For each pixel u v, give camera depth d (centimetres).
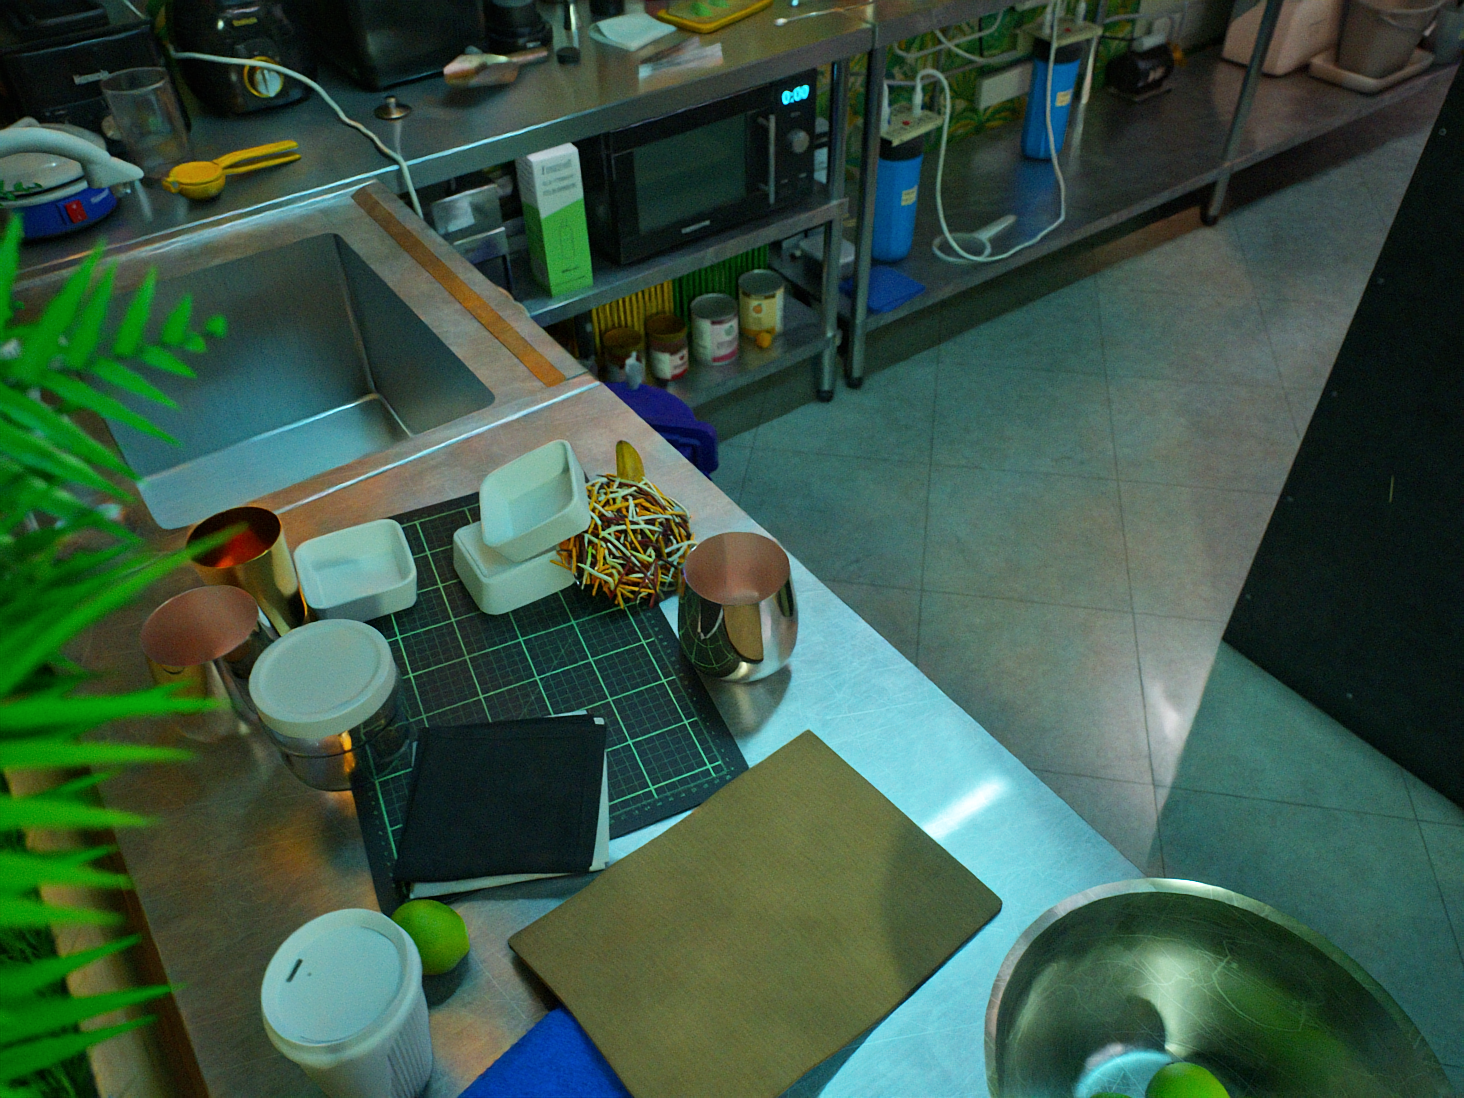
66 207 158.4
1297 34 350.1
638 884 85.2
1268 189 345.7
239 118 191.1
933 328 295.9
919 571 231.3
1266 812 188.9
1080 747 199.0
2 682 25.0
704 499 118.7
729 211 227.1
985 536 238.4
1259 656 209.9
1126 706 205.2
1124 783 193.4
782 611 94.6
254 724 94.1
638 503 109.9
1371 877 180.2
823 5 224.7
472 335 144.0
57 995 57.5
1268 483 248.5
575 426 128.3
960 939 82.4
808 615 106.4
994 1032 67.3
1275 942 72.7
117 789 94.1
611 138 202.4
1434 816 187.9
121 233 163.0
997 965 81.4
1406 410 168.0
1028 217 298.0
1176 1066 69.2
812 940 82.5
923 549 235.9
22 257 158.4
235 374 168.3
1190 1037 76.1
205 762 95.9
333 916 70.5
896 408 271.3
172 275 156.1
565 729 95.9
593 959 79.6
